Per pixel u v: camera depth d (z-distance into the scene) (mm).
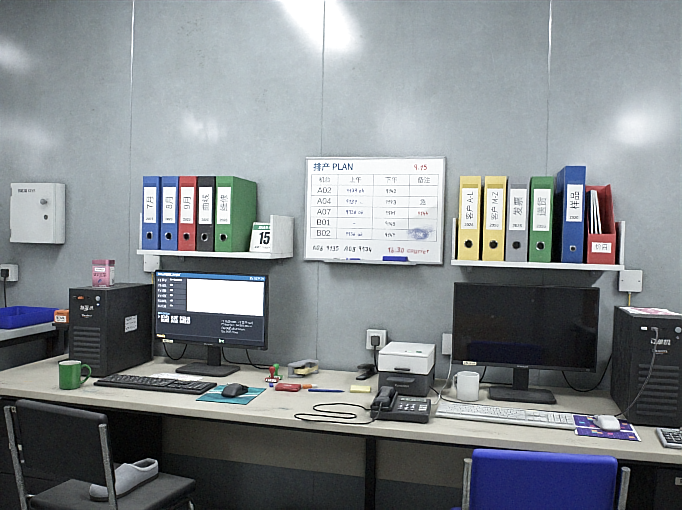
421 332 2624
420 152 2602
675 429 1879
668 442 1750
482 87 2533
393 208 2625
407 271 2631
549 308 2278
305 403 2148
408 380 2231
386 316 2659
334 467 2658
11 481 2359
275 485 2806
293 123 2733
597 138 2432
